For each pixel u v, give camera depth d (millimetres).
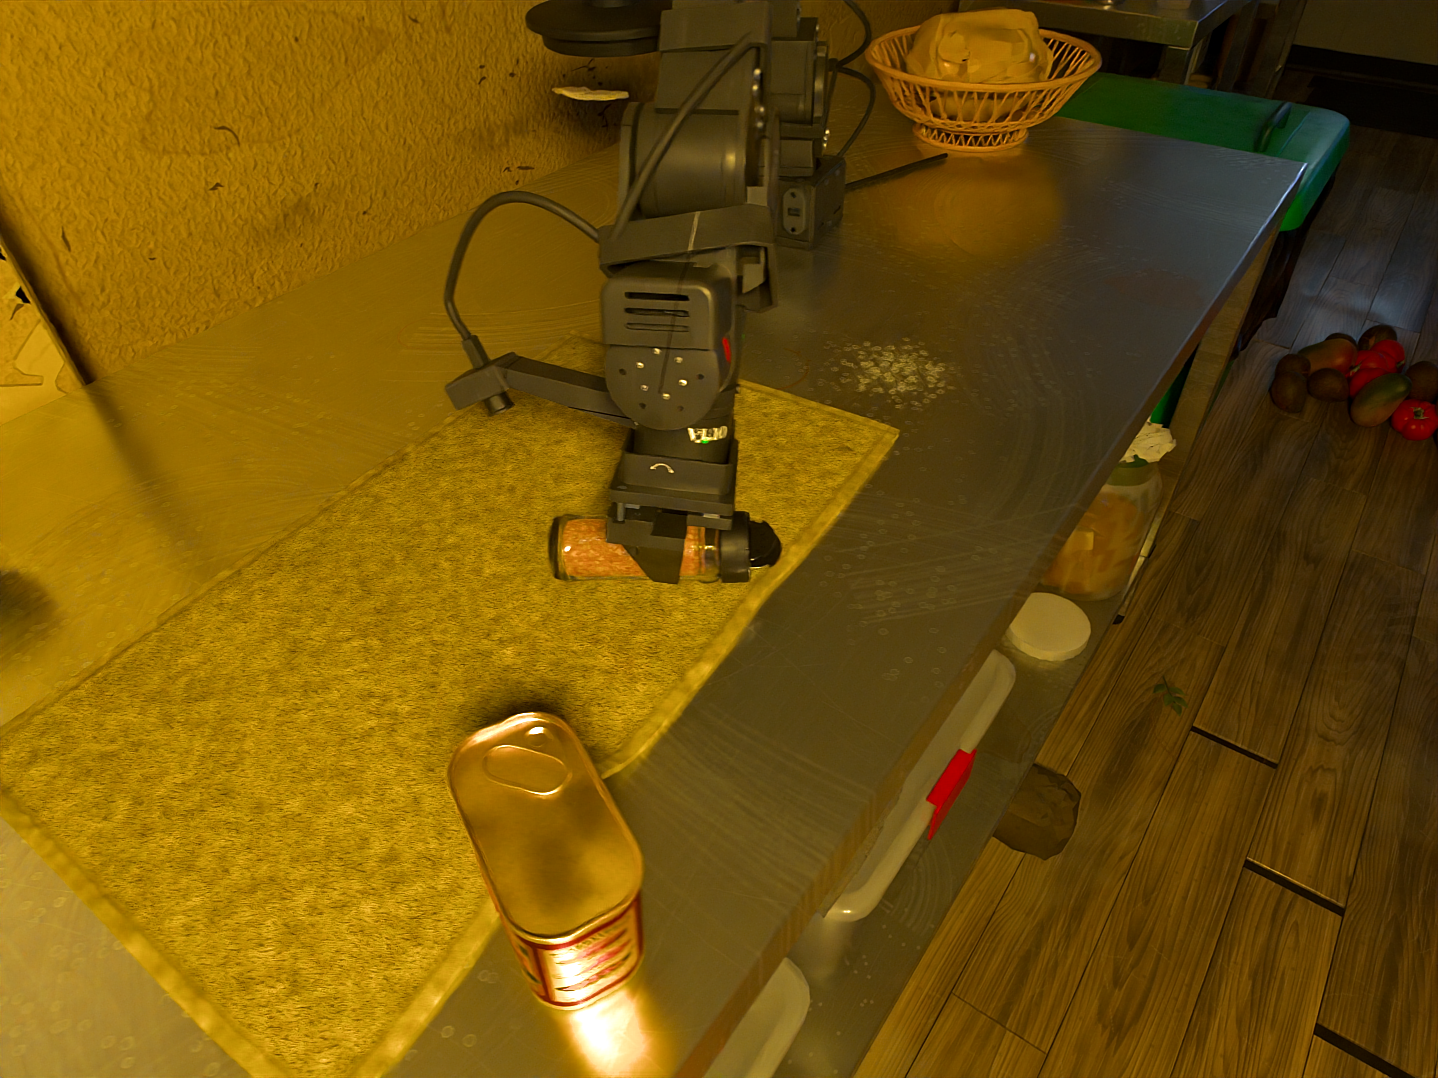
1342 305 2445
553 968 357
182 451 709
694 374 436
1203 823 1328
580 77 1270
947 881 1095
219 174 932
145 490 674
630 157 451
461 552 608
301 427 729
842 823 458
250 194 966
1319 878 1260
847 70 897
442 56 1085
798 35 809
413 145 1101
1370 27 3800
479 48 1121
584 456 684
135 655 548
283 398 762
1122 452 730
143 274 910
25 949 420
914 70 1116
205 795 474
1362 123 3481
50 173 813
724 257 450
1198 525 1815
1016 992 1161
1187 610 1640
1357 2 3779
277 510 653
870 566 595
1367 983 1154
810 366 777
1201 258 909
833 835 454
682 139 444
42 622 576
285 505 657
